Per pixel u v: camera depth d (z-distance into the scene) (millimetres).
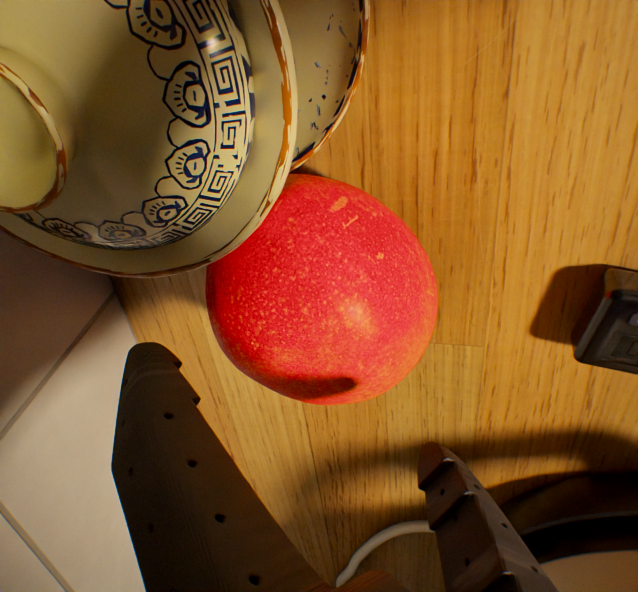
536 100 170
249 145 117
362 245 159
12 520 210
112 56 100
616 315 190
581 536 261
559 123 173
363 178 200
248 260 159
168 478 83
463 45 165
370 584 70
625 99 164
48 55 100
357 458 305
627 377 228
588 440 256
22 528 215
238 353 170
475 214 198
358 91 181
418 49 169
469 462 285
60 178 100
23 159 112
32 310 214
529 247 202
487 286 216
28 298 211
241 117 111
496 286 215
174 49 100
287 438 309
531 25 158
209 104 107
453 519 126
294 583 76
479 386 250
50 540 230
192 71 103
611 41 156
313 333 157
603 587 241
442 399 261
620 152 174
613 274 192
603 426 248
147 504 85
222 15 100
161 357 106
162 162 113
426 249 212
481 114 176
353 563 369
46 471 226
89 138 109
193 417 95
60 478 234
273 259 156
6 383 203
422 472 138
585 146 175
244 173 125
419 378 256
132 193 119
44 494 225
